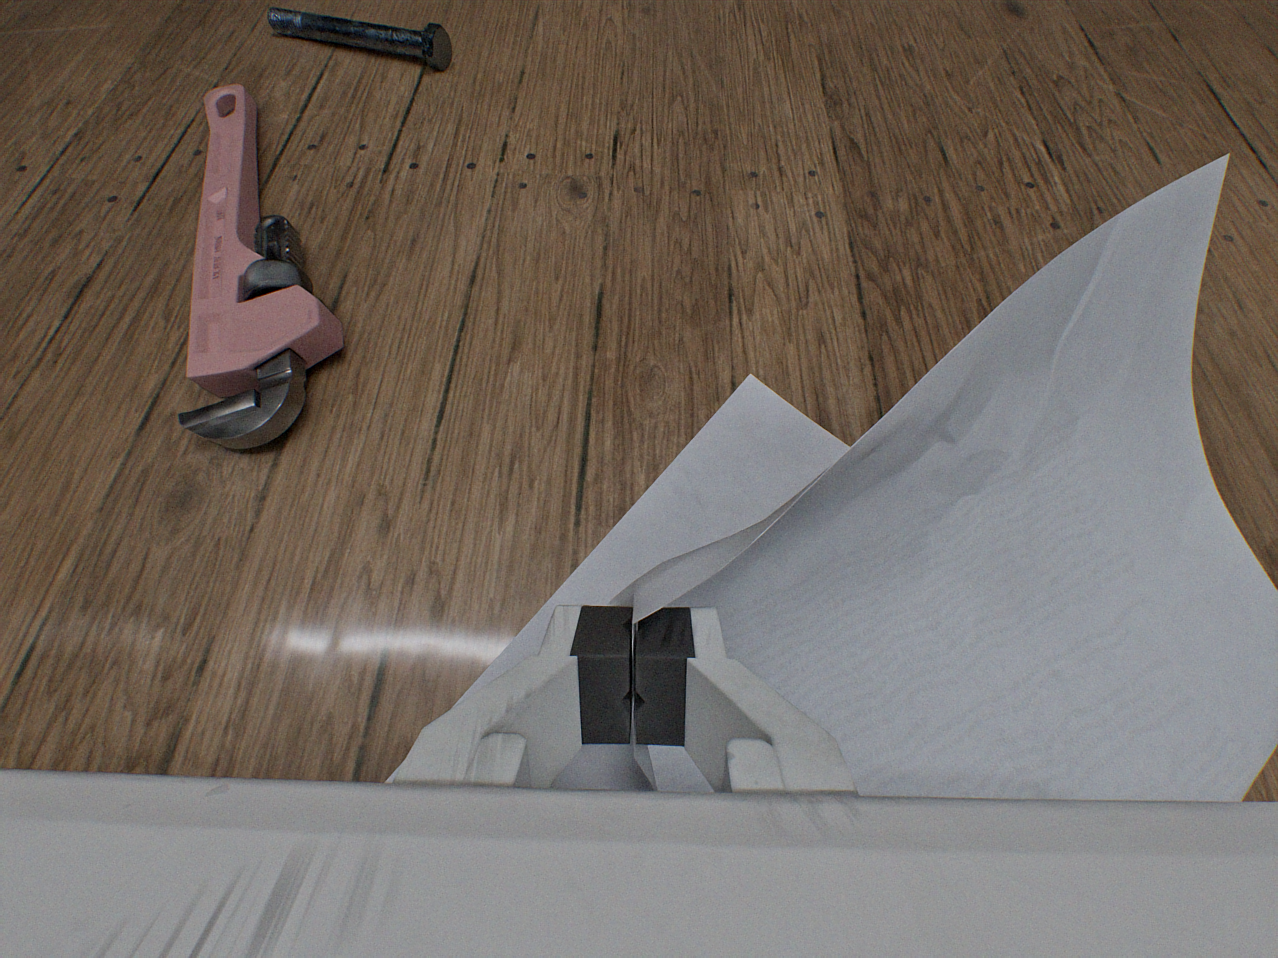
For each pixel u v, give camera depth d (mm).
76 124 330
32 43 368
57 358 254
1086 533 163
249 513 221
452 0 394
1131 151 328
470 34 375
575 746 83
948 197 308
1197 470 172
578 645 82
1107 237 125
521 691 71
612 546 214
